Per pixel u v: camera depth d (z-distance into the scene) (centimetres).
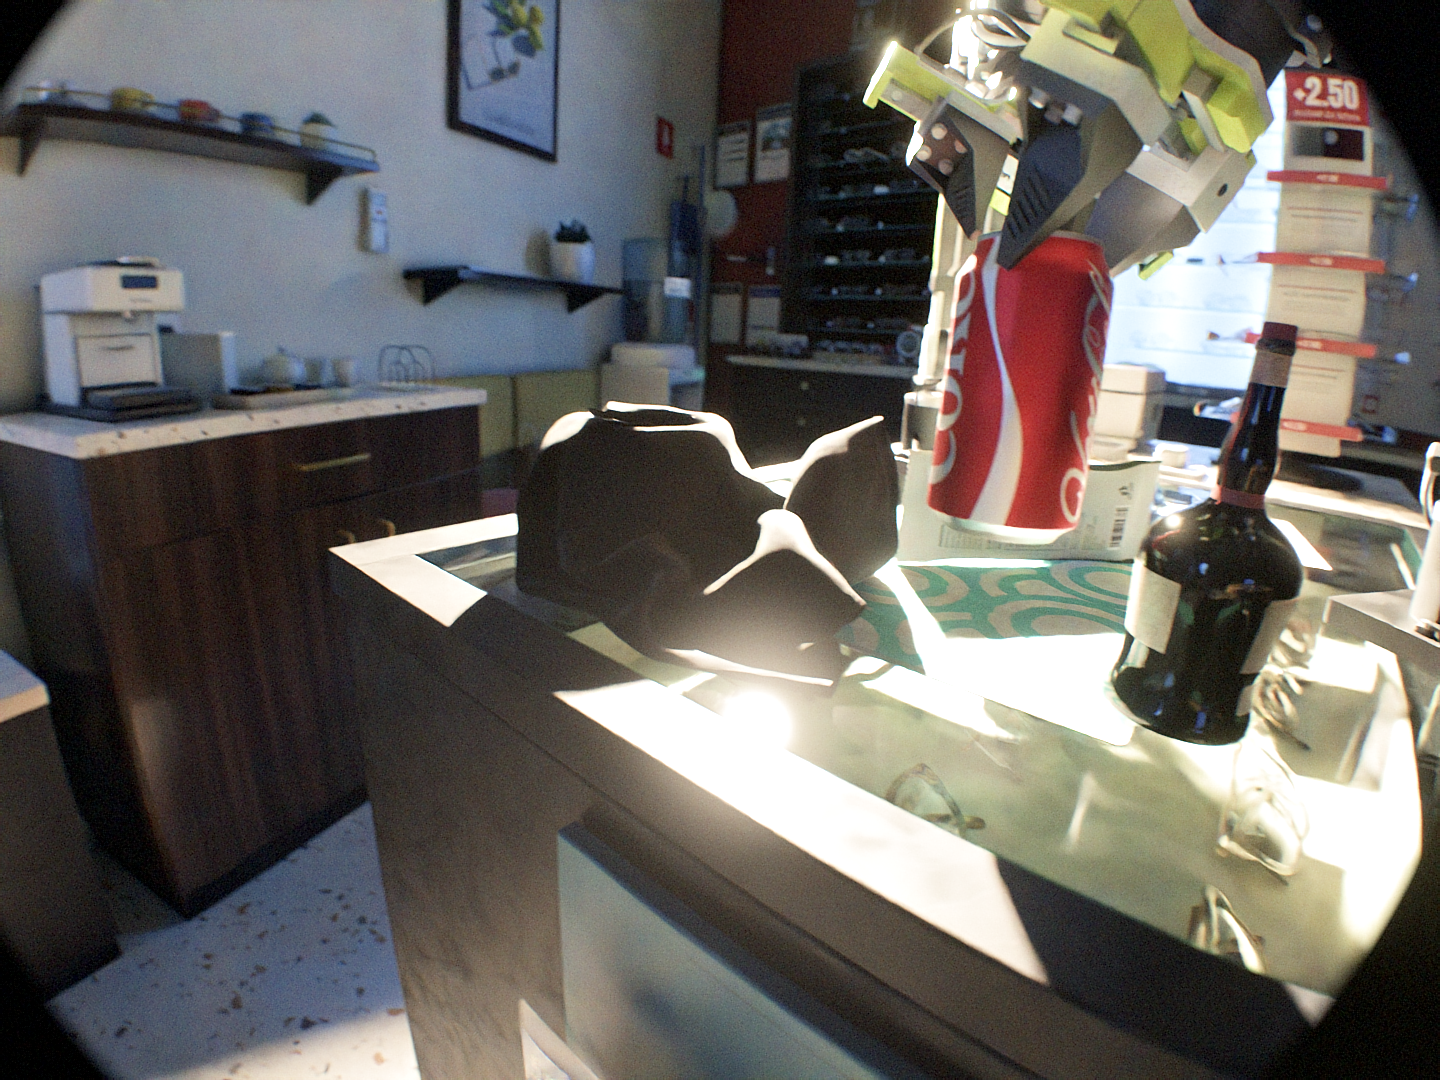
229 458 106.4
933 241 271.0
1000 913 17.9
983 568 46.5
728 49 324.6
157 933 108.3
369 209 166.7
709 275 355.4
